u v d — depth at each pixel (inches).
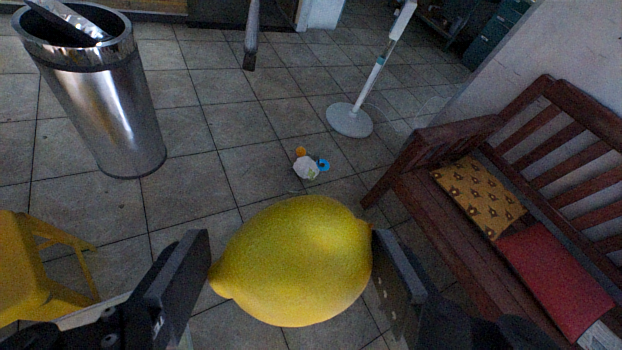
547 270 39.65
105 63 31.28
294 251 3.37
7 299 20.98
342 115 75.26
